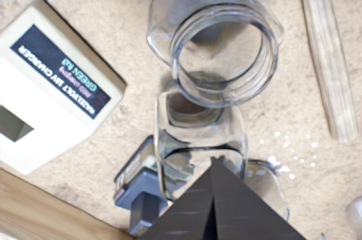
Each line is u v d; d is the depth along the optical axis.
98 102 0.314
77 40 0.304
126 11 0.303
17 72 0.270
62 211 0.481
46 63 0.281
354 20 0.314
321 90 0.352
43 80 0.283
